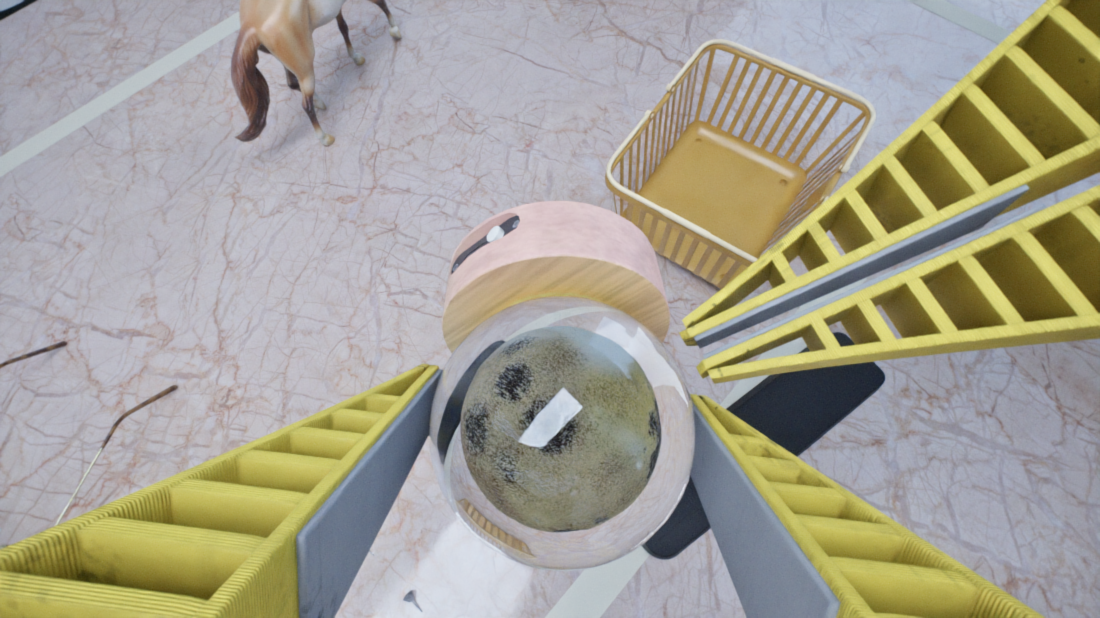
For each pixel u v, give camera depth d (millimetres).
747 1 505
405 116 463
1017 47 81
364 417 78
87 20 536
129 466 346
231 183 440
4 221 434
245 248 413
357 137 455
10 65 513
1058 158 76
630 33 494
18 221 434
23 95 495
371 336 377
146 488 54
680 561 309
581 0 516
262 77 380
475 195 424
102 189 444
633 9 507
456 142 448
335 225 418
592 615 300
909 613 53
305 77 393
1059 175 81
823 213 90
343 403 82
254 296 395
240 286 399
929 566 57
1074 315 73
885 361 354
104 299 399
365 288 394
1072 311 73
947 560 56
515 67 482
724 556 76
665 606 300
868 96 450
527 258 102
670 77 469
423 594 308
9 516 336
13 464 350
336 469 61
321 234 415
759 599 63
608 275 107
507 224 114
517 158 438
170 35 521
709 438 88
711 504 84
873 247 85
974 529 310
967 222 84
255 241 415
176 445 351
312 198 430
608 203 416
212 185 440
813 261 97
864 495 320
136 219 429
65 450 352
